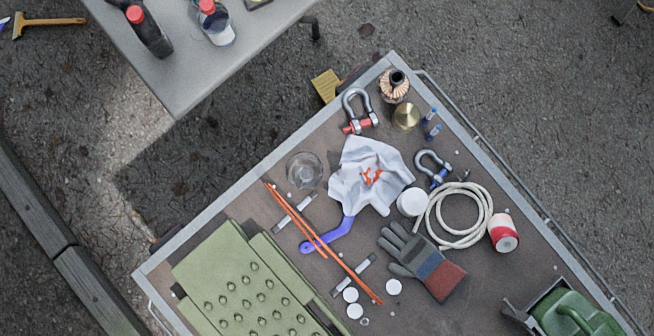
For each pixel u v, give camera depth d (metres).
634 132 2.463
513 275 1.786
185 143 2.450
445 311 1.774
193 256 1.724
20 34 2.476
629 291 2.391
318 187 1.812
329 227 1.800
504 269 1.788
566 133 2.458
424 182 1.815
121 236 2.407
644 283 2.394
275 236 1.796
